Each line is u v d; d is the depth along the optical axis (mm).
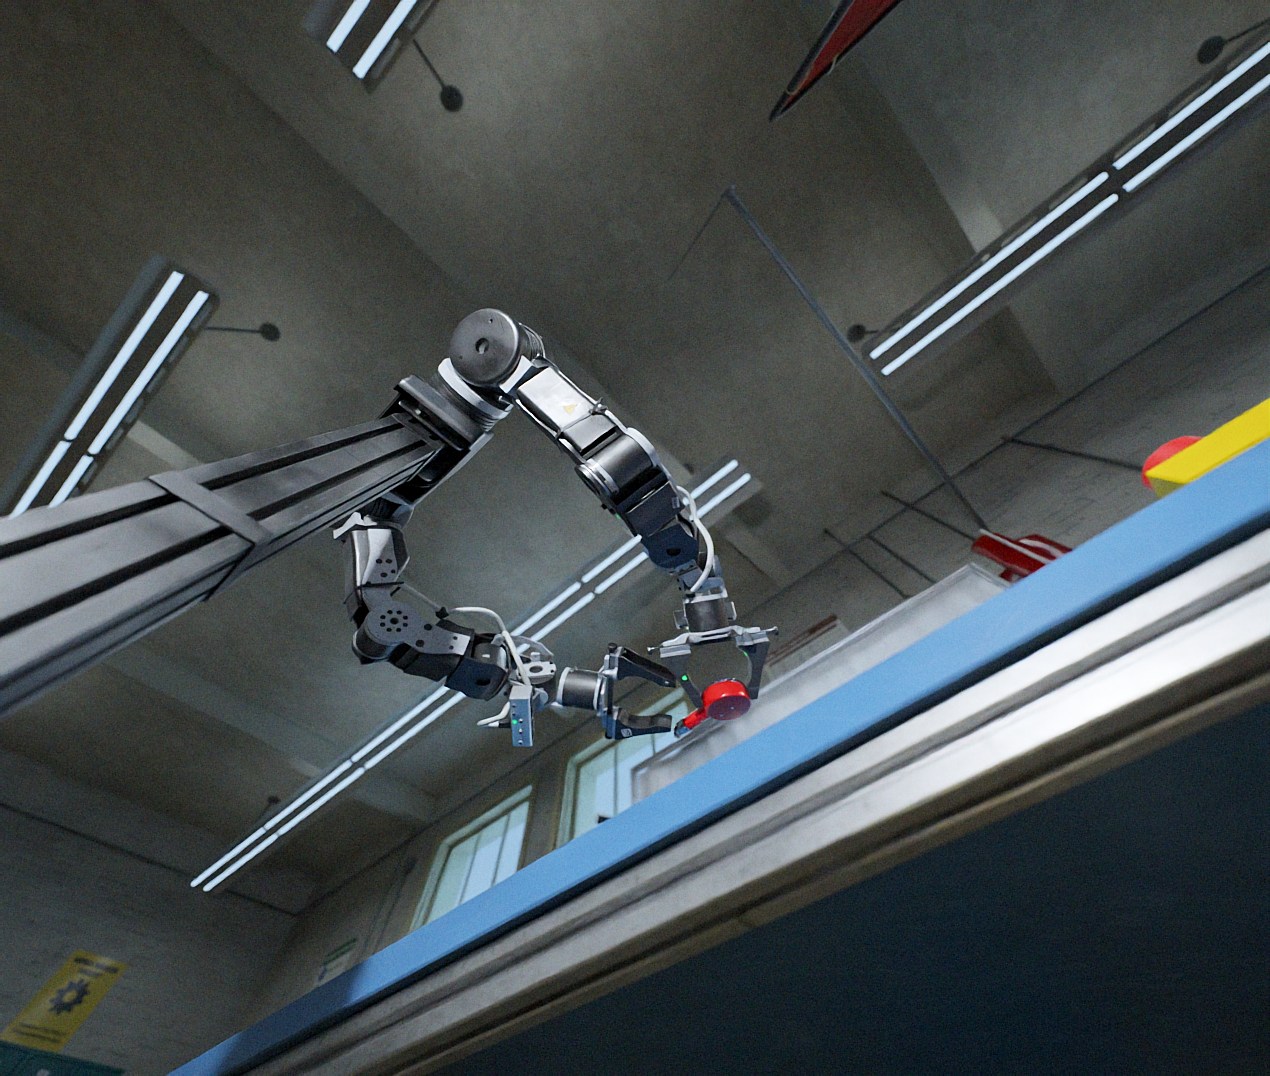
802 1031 377
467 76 2331
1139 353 2601
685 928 234
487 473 3227
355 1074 302
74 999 3603
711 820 257
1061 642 204
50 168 2448
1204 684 170
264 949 4526
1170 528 199
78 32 2229
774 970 332
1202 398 2199
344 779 3556
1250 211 2664
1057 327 2908
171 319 2174
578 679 627
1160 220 2673
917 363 2293
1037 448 2670
